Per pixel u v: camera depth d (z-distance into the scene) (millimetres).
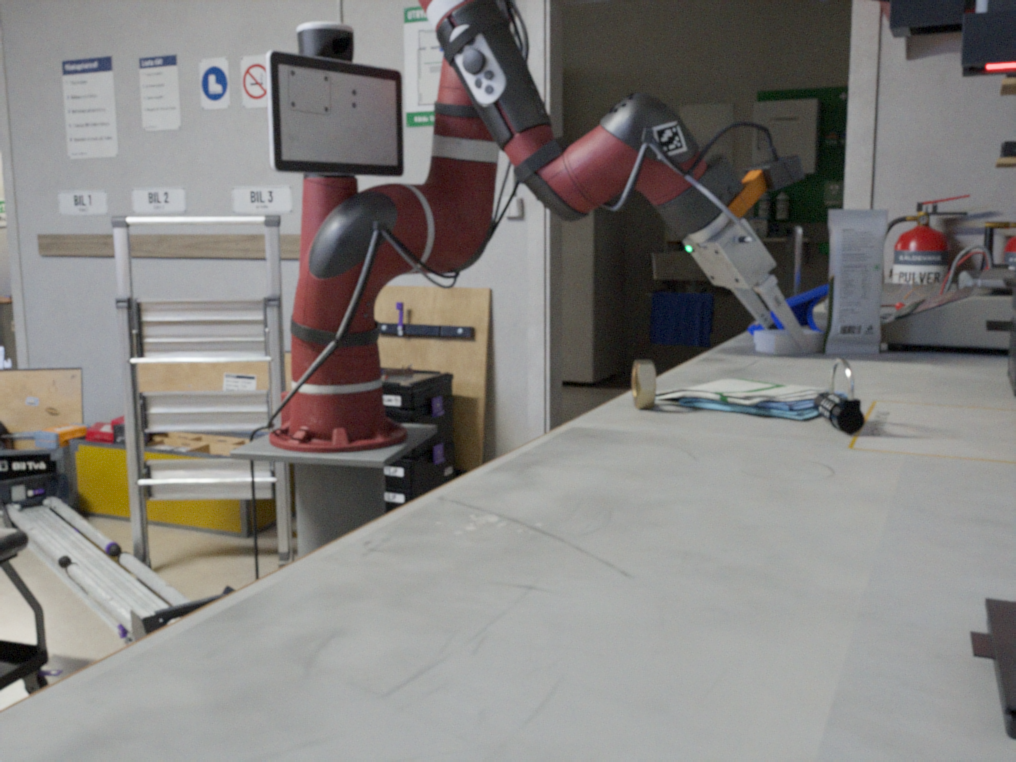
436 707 370
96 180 4308
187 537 3423
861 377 1121
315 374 1448
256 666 405
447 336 3624
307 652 418
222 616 457
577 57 6714
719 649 418
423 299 3667
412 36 3558
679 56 6423
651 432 842
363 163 1480
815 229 6215
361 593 484
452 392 3453
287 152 1369
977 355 1290
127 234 2906
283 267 3948
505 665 405
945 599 471
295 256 3890
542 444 800
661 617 452
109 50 4173
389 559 532
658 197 1237
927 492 653
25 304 4604
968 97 2838
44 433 3644
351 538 567
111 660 412
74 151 4334
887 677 392
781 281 6348
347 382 1453
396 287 3716
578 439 817
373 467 1499
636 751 339
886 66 2917
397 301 3714
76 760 336
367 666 405
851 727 354
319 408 1454
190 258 4145
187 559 3201
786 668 400
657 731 352
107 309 4387
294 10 3758
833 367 864
